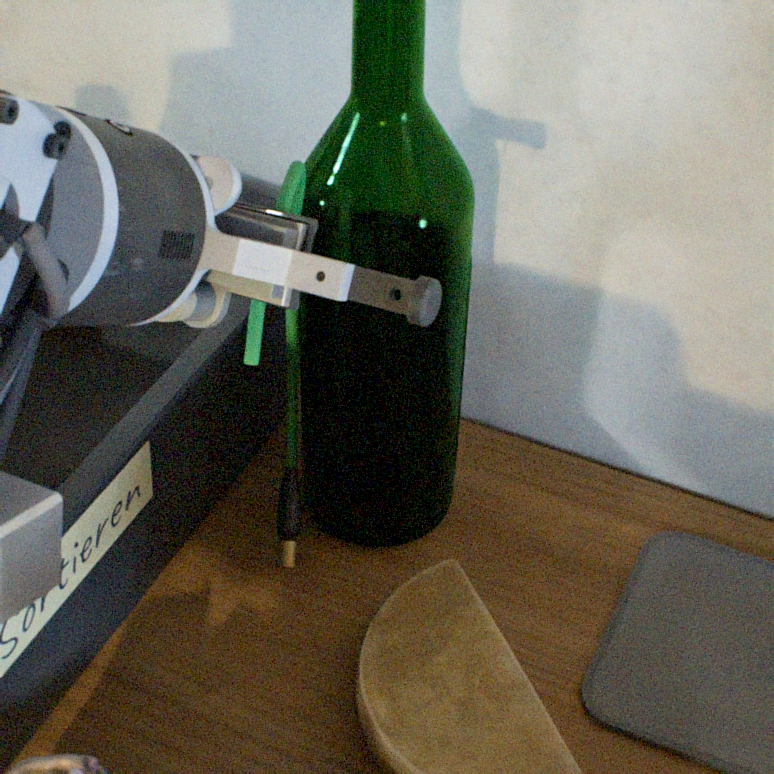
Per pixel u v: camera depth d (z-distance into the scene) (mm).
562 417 674
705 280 583
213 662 575
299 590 607
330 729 550
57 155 276
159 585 609
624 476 666
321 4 585
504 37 553
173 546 609
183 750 540
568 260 611
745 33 503
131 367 720
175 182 336
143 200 319
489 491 657
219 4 610
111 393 703
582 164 575
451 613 561
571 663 577
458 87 580
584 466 671
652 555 620
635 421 653
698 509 649
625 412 652
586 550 628
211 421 597
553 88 558
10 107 259
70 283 307
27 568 281
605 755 540
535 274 625
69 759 475
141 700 559
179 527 607
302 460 673
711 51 514
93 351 730
